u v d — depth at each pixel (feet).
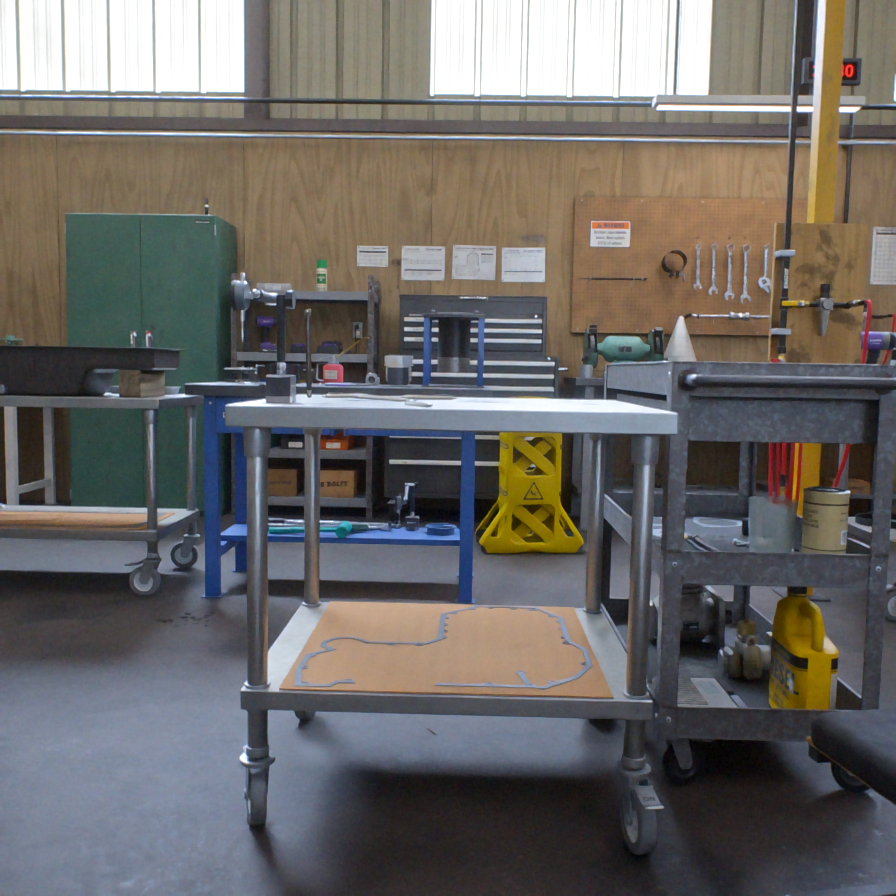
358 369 18.757
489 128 18.251
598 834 5.779
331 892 5.088
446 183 18.370
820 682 6.349
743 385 5.781
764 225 18.206
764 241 18.234
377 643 6.549
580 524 16.926
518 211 18.385
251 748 5.654
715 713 6.272
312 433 7.431
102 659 9.029
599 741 7.237
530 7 18.648
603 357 17.323
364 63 18.832
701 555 6.174
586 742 7.213
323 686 5.636
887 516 6.109
